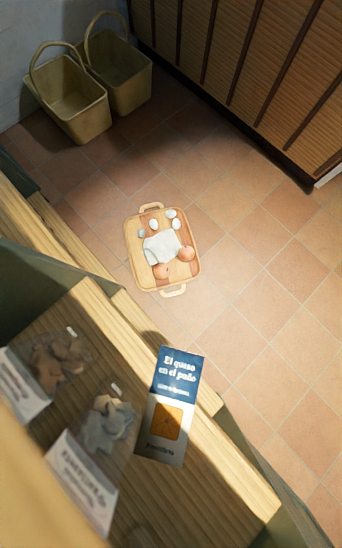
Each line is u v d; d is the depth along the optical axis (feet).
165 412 1.247
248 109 3.057
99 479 0.726
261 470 1.393
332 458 2.485
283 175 3.416
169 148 3.519
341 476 2.440
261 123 3.056
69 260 1.468
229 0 2.286
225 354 2.759
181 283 2.904
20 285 0.940
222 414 2.198
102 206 3.251
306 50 2.099
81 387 1.279
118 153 3.486
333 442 2.525
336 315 2.890
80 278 1.396
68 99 3.724
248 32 2.352
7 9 2.566
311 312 2.897
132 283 2.971
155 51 3.598
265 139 3.356
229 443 1.218
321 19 1.861
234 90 3.013
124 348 1.334
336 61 1.986
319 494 2.397
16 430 0.203
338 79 2.051
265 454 2.492
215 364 2.729
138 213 3.228
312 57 2.102
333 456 2.490
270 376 2.699
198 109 3.726
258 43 2.375
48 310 1.386
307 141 2.734
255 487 1.164
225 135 3.595
